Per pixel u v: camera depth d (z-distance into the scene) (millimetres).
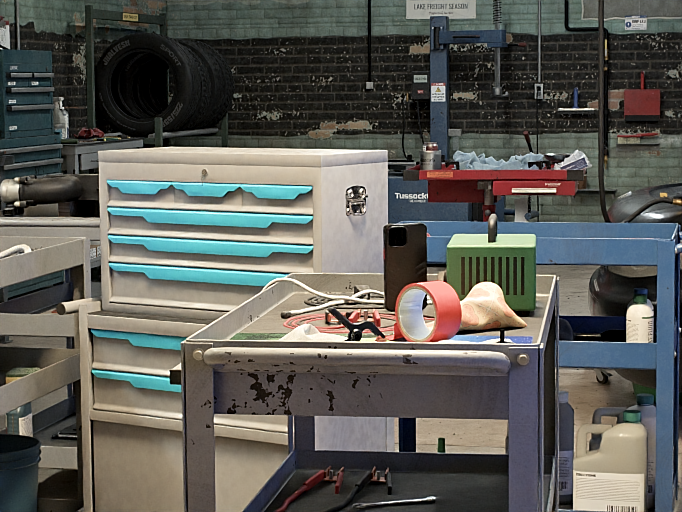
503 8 12417
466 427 6282
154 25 12686
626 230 4636
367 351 2361
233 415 3713
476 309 2788
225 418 3725
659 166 12286
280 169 3654
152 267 3866
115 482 3909
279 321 2934
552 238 4224
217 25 12889
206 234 3782
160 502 3842
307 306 3125
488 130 12525
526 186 7122
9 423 5153
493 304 2796
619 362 4217
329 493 3159
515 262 2948
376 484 3226
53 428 5641
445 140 12324
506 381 2449
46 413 5678
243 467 3708
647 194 6350
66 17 11007
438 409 2467
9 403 3895
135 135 11292
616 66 12284
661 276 4171
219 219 3752
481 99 12513
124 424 3880
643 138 12295
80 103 11264
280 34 12787
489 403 2456
